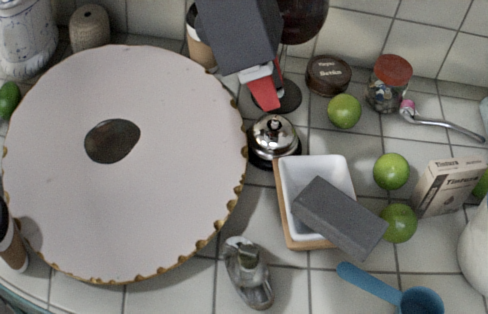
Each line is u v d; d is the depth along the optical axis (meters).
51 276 0.360
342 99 0.664
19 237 0.328
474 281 0.567
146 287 0.420
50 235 0.365
